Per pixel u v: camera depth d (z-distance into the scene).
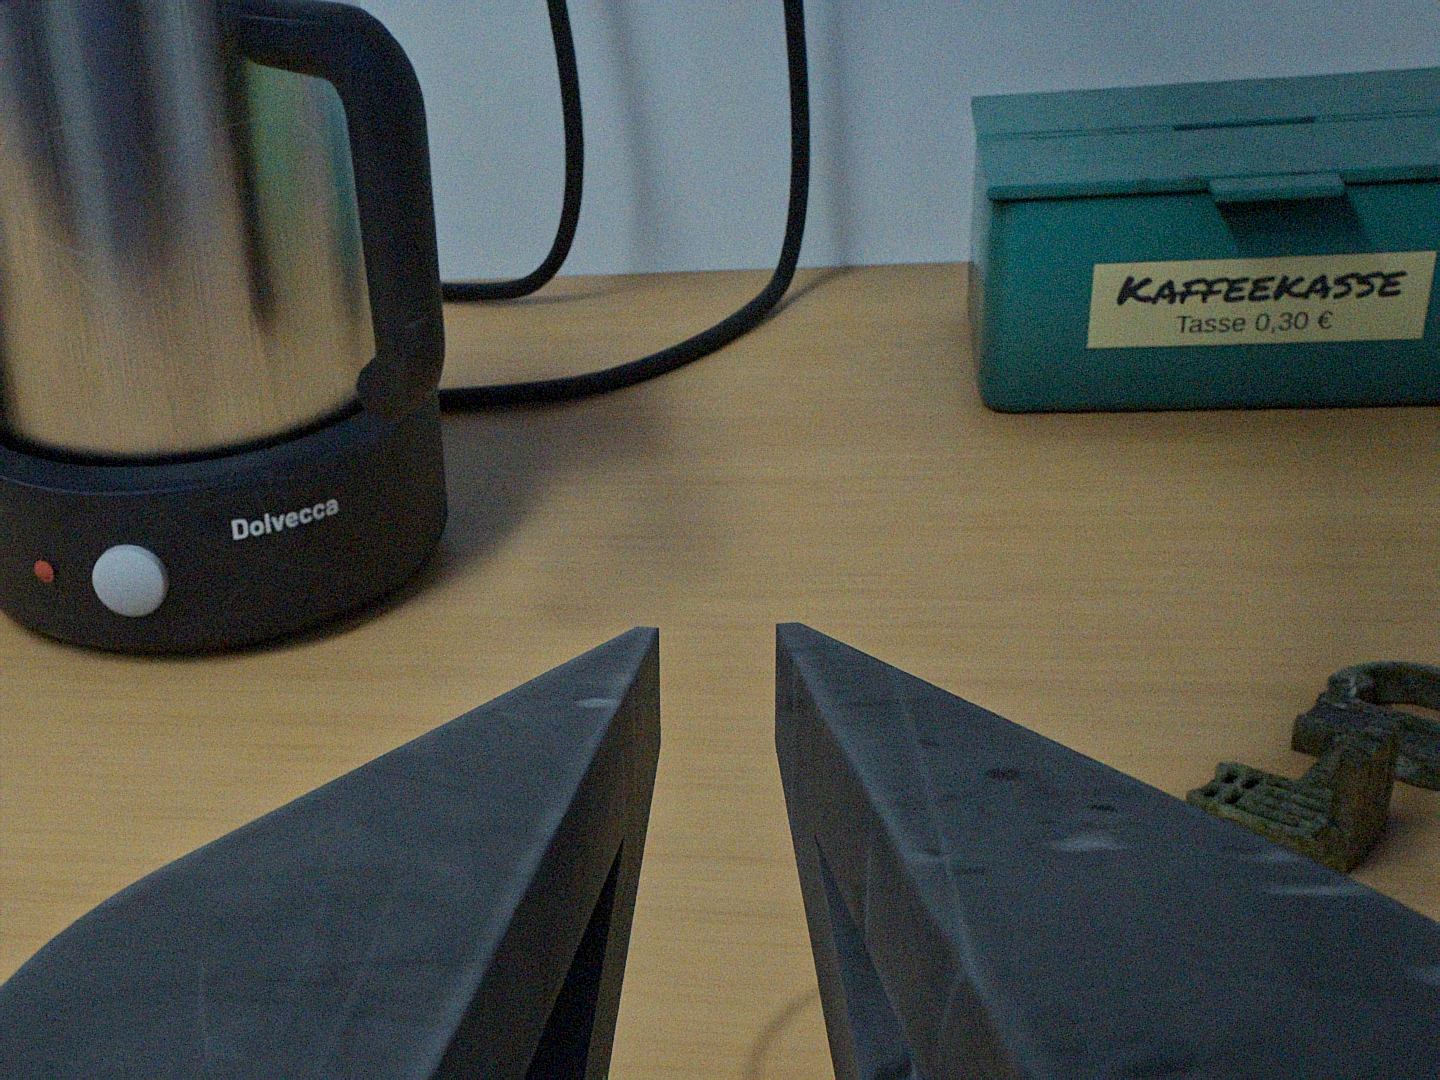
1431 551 0.457
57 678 0.478
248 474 0.454
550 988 0.103
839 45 0.630
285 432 0.463
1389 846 0.367
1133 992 0.079
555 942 0.104
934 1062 0.092
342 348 0.466
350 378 0.471
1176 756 0.398
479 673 0.458
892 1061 0.115
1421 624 0.430
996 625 0.450
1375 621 0.434
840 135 0.643
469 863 0.098
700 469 0.538
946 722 0.114
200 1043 0.080
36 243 0.443
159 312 0.444
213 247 0.439
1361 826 0.359
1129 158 0.522
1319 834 0.360
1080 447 0.523
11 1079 0.078
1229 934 0.084
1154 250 0.515
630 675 0.129
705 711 0.433
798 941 0.362
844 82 0.635
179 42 0.418
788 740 0.137
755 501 0.518
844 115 0.640
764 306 0.624
